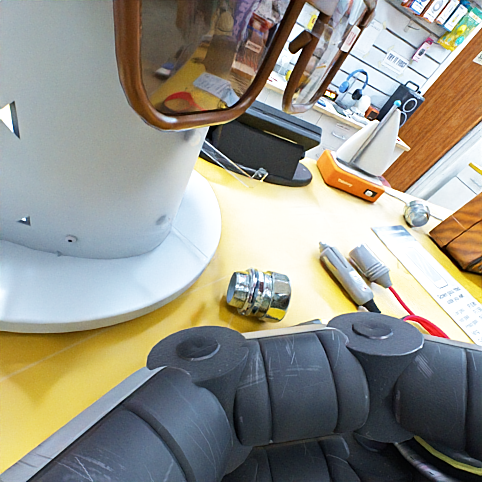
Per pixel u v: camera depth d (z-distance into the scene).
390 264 0.365
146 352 0.169
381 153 0.434
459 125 2.703
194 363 0.058
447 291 0.379
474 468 0.059
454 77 2.826
